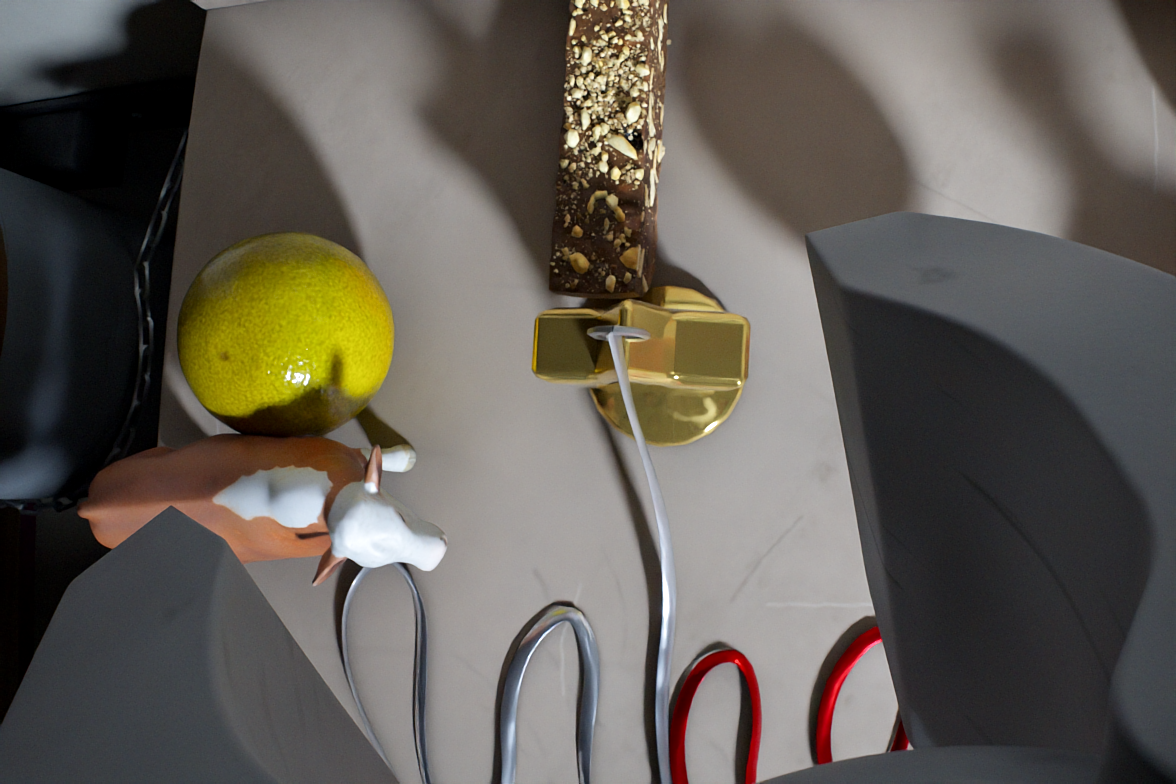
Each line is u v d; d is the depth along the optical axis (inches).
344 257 11.60
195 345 10.83
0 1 15.32
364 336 11.36
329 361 11.00
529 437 12.78
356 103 13.69
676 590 12.21
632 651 12.30
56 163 20.62
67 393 19.20
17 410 17.97
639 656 12.27
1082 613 2.41
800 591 11.85
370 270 12.15
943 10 11.79
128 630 2.85
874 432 3.57
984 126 11.60
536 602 12.63
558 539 12.61
